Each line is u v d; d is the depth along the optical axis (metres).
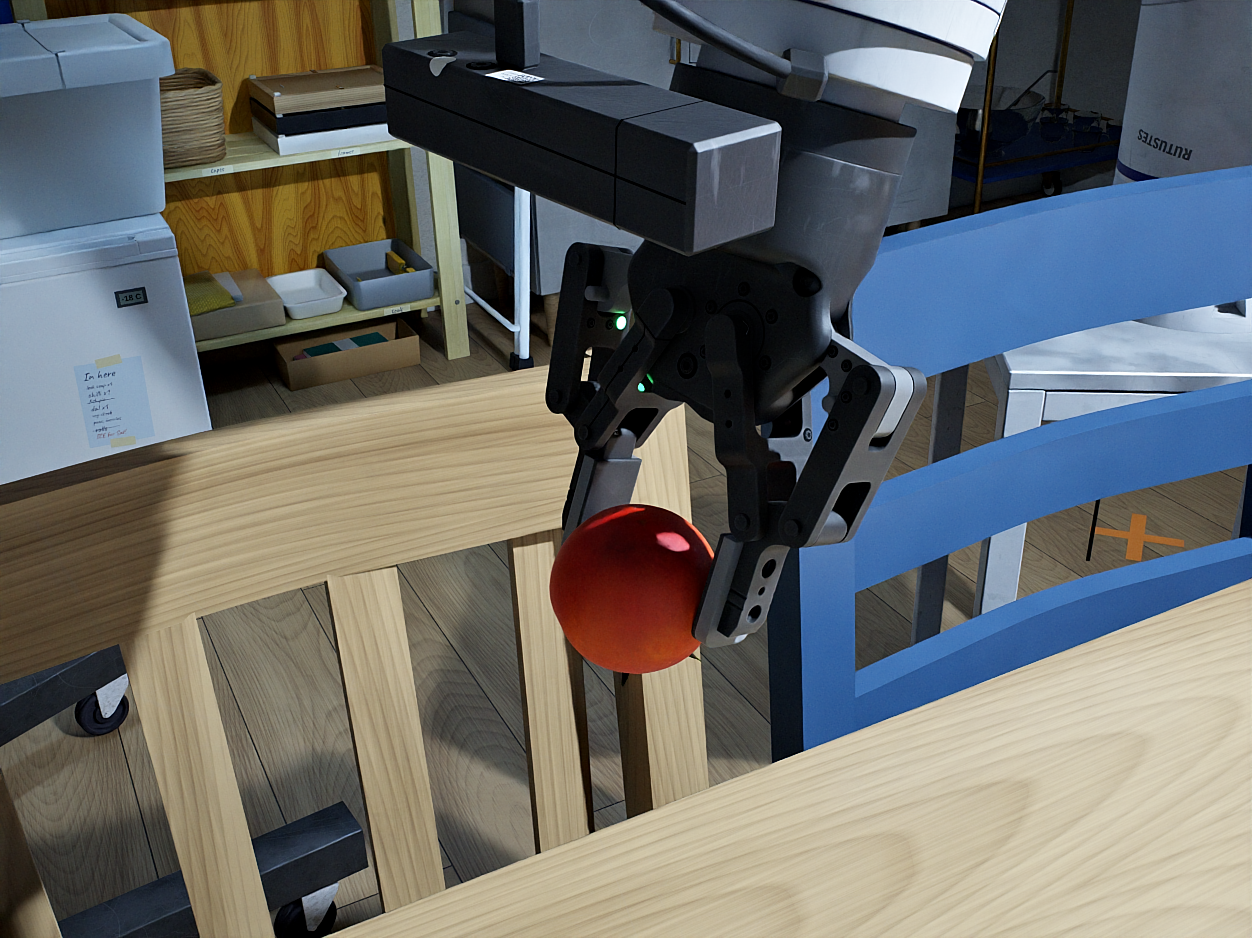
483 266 3.236
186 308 2.152
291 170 2.910
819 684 0.696
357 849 1.426
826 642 0.689
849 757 0.605
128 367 2.147
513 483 0.596
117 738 1.796
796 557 0.664
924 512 0.705
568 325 0.445
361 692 0.604
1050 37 3.796
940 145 3.208
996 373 1.087
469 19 2.763
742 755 1.734
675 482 0.621
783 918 0.521
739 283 0.394
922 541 0.714
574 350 0.444
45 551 0.508
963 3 0.345
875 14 0.337
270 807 1.667
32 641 0.519
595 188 0.309
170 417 2.215
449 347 2.934
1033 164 3.407
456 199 3.021
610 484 0.448
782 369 0.384
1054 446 0.744
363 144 2.686
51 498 0.501
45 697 1.679
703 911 0.525
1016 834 0.558
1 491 0.501
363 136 2.684
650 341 0.411
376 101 2.668
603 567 0.407
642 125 0.293
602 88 0.320
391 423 0.559
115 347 2.124
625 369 0.420
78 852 1.605
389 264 3.055
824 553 0.668
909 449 2.503
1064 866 0.541
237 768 1.735
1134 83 1.083
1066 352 1.054
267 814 1.656
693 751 0.679
